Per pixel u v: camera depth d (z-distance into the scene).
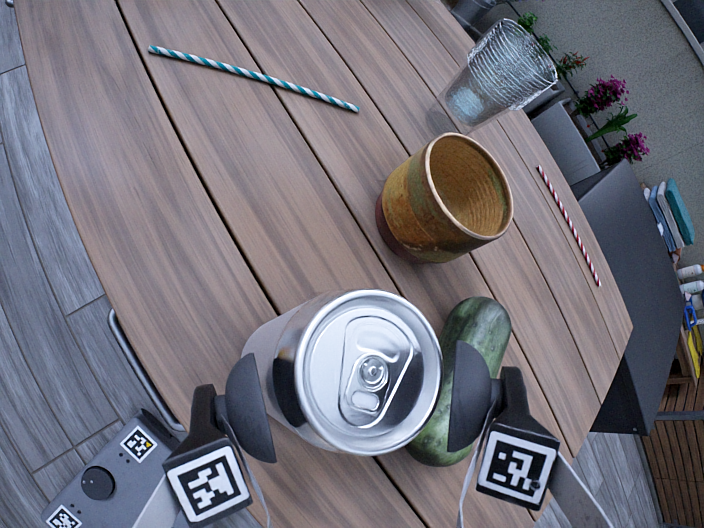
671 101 1.314
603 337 0.415
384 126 0.322
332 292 0.135
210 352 0.204
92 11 0.214
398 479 0.235
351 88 0.317
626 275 0.701
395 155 0.317
